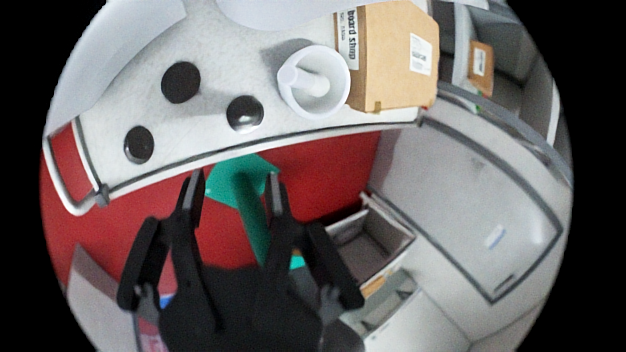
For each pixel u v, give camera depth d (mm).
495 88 505
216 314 51
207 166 967
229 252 1470
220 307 55
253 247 702
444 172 1135
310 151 1336
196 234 1168
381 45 170
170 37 99
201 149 202
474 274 857
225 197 1141
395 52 187
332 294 75
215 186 1055
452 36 437
